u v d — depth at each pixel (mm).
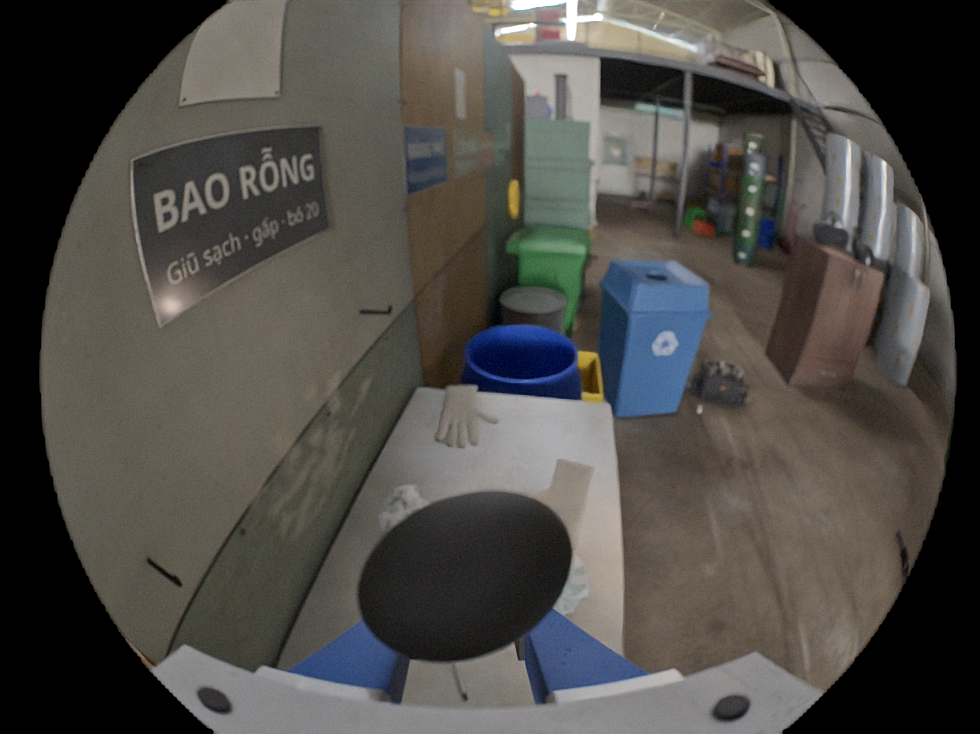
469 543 60
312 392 662
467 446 976
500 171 2377
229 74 309
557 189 3086
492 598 56
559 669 70
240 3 222
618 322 2110
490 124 1921
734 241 5651
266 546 523
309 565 645
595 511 797
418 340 1212
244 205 426
